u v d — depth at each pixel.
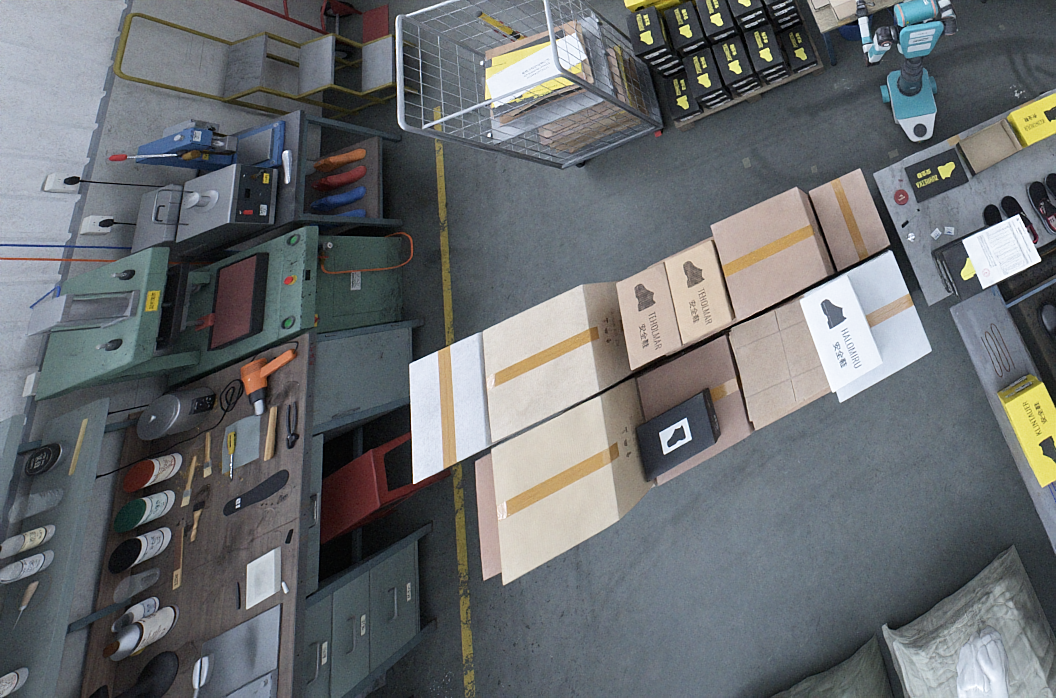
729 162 3.839
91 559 2.218
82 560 2.195
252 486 2.414
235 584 2.266
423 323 3.379
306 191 3.565
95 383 2.297
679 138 3.921
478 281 3.494
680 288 2.111
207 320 2.556
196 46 3.365
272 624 2.202
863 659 2.594
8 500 2.081
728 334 2.346
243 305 2.699
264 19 3.872
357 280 3.194
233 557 2.305
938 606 2.704
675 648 2.718
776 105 4.033
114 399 2.452
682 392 2.214
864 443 3.096
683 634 2.740
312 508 2.447
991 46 4.247
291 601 2.241
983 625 2.445
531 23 4.363
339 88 3.689
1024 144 3.051
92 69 2.845
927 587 2.816
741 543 2.900
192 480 2.425
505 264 3.540
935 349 3.307
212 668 2.062
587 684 2.661
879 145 3.890
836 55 4.219
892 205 2.956
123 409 2.467
